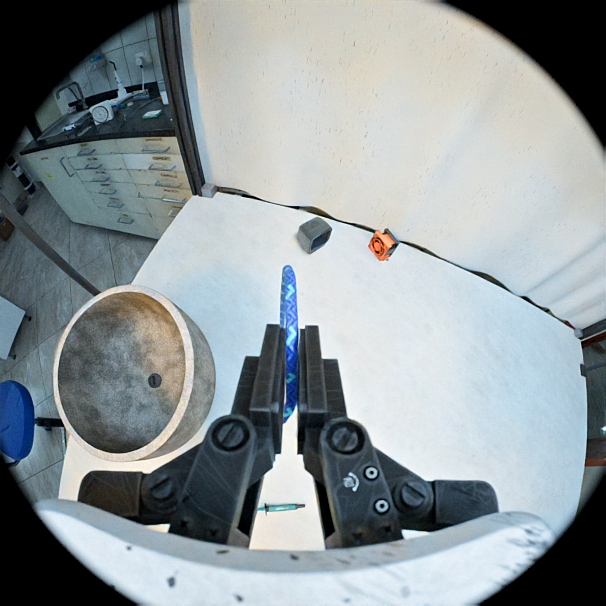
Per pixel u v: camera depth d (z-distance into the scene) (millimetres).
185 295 552
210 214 666
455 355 583
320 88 378
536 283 627
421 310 624
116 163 757
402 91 334
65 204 1079
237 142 553
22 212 1354
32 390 861
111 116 632
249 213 683
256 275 599
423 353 573
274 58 316
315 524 384
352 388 517
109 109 599
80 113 737
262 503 392
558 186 337
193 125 483
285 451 445
